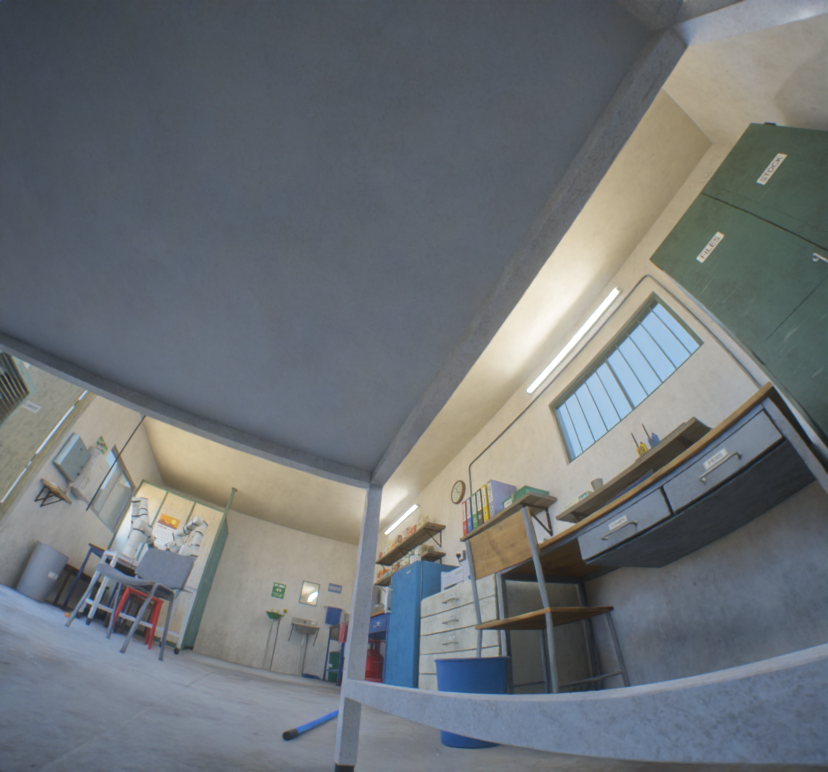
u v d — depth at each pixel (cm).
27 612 98.1
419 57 33.4
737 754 7.0
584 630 146.1
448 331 66.1
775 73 60.2
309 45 31.9
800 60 48.3
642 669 105.5
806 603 60.4
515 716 20.1
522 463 263.9
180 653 246.3
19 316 62.7
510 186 46.1
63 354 73.1
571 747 14.5
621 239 201.9
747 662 68.9
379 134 41.6
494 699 23.1
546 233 47.1
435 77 35.4
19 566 164.0
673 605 108.6
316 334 67.8
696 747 8.7
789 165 68.6
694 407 136.0
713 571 98.7
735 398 114.9
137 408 81.7
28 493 175.5
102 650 101.1
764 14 13.2
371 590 77.0
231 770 34.9
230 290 60.6
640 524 88.9
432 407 75.2
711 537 97.2
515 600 146.6
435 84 36.1
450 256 55.3
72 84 29.2
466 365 66.5
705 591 98.0
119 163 40.6
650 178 168.2
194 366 75.1
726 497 72.9
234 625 414.4
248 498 499.4
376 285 59.8
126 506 374.2
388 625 252.6
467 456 358.5
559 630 142.0
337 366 73.6
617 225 195.3
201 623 392.2
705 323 139.6
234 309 63.7
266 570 499.6
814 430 71.3
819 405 56.7
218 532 422.9
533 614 97.4
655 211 183.2
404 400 80.1
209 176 44.8
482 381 303.7
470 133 40.9
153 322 65.8
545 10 27.0
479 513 249.4
